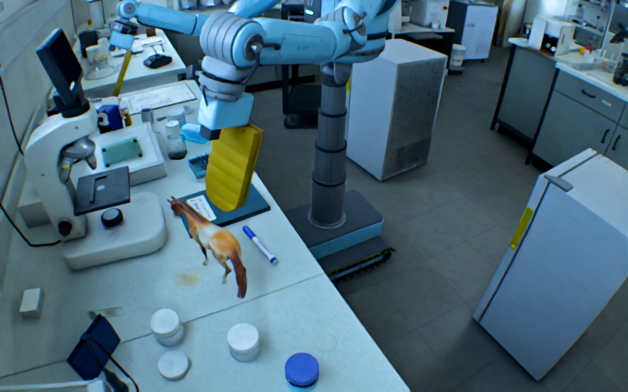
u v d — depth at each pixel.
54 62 0.504
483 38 4.917
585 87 2.227
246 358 0.600
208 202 0.933
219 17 0.479
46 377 0.533
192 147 1.173
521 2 5.799
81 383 0.407
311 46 0.618
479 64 5.141
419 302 1.802
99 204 0.699
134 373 0.570
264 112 3.448
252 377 0.588
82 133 0.630
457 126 3.386
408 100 2.317
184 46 3.177
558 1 5.275
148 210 0.836
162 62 1.835
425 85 2.335
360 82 2.423
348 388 0.579
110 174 0.784
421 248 2.106
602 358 1.478
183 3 3.246
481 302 1.630
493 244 2.140
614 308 1.717
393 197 2.479
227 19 0.474
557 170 1.236
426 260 2.032
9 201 0.841
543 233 1.245
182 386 0.562
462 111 3.677
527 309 1.392
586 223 1.076
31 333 0.599
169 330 0.599
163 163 1.007
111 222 0.773
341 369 0.607
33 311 0.622
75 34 2.695
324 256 1.858
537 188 1.222
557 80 2.417
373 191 2.525
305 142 3.018
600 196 1.116
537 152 2.765
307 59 0.646
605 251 1.031
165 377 0.564
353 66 2.425
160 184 1.010
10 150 0.999
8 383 0.506
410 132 2.504
